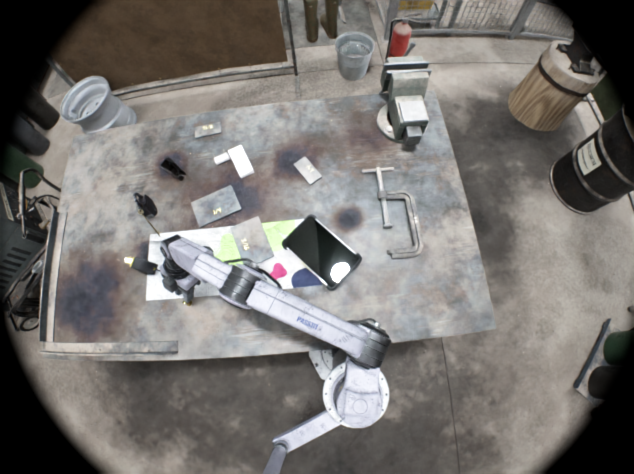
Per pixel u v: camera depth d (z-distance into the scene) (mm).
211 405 1559
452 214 925
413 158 989
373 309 847
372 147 1006
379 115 1023
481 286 854
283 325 842
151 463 1459
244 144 1028
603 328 1555
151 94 2248
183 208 962
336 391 669
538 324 1624
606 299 1640
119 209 971
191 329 846
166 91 2245
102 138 1067
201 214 946
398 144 1007
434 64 2227
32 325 1652
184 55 1885
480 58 2243
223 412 1547
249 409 1549
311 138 1025
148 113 2180
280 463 570
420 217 925
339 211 940
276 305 481
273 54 1984
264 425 1522
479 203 1862
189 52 1868
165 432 1515
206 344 832
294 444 676
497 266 1737
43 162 2102
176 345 828
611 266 1701
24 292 1358
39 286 1654
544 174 1912
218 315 856
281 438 681
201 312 860
